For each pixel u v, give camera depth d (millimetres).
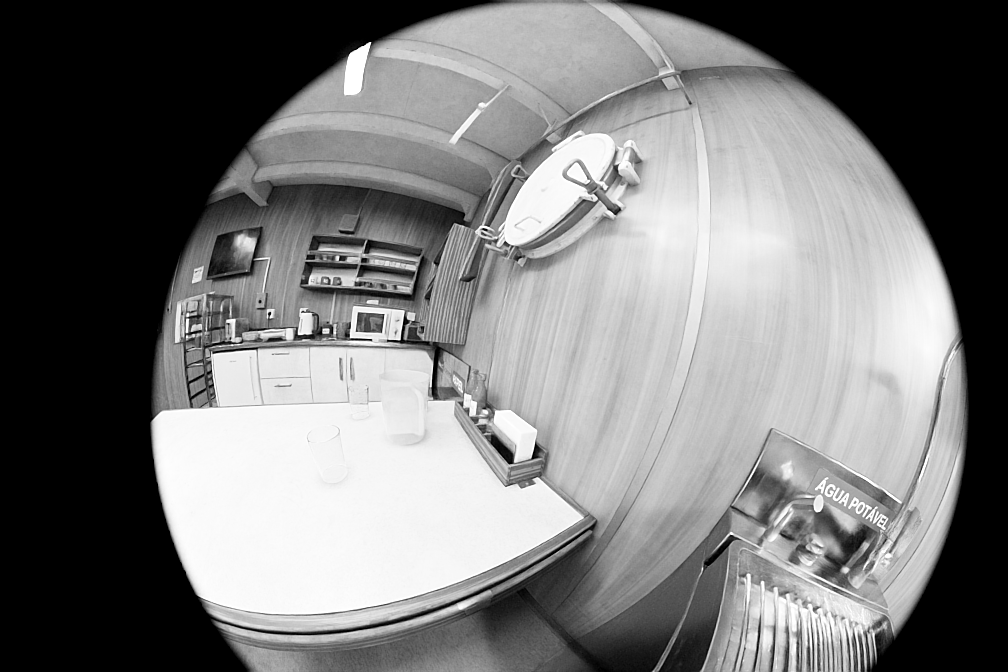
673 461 260
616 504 331
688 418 245
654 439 281
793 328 124
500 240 497
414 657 199
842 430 76
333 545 113
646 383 292
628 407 316
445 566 184
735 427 195
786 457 132
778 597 61
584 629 377
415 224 1088
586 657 164
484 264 782
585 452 383
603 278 333
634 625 164
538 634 460
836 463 75
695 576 140
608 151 191
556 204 317
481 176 818
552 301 438
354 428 362
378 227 856
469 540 240
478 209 1080
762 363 164
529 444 412
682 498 245
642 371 295
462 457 440
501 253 469
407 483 296
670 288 246
